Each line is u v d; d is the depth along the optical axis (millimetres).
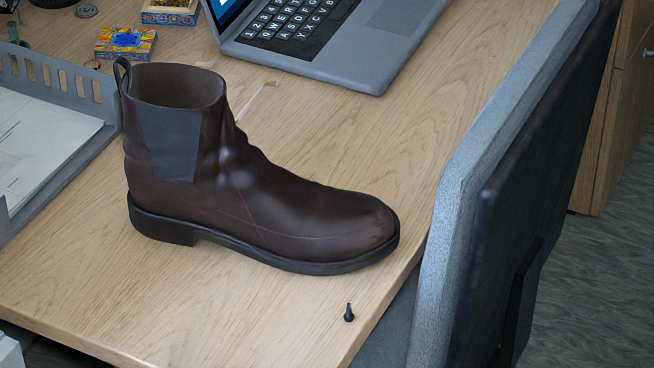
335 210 1357
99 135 1535
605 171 2400
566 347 2271
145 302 1336
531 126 1326
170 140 1307
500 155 1311
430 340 1395
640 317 2323
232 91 1604
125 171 1372
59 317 1321
